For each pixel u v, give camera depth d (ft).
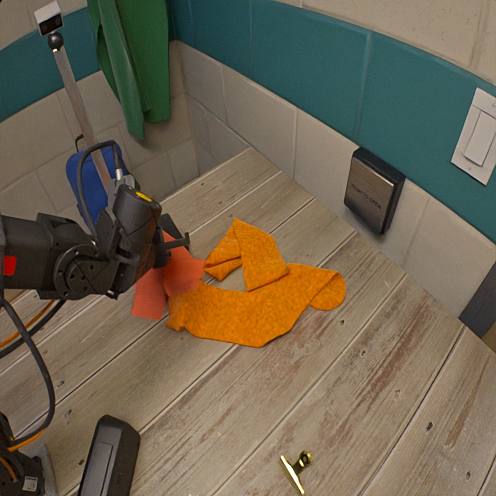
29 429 1.469
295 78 2.382
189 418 1.488
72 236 1.013
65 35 3.124
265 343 1.658
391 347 1.623
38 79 3.159
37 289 0.931
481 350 1.549
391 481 1.248
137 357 1.701
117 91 3.852
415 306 1.758
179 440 1.428
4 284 0.823
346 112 2.084
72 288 0.996
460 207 1.615
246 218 2.313
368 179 1.997
